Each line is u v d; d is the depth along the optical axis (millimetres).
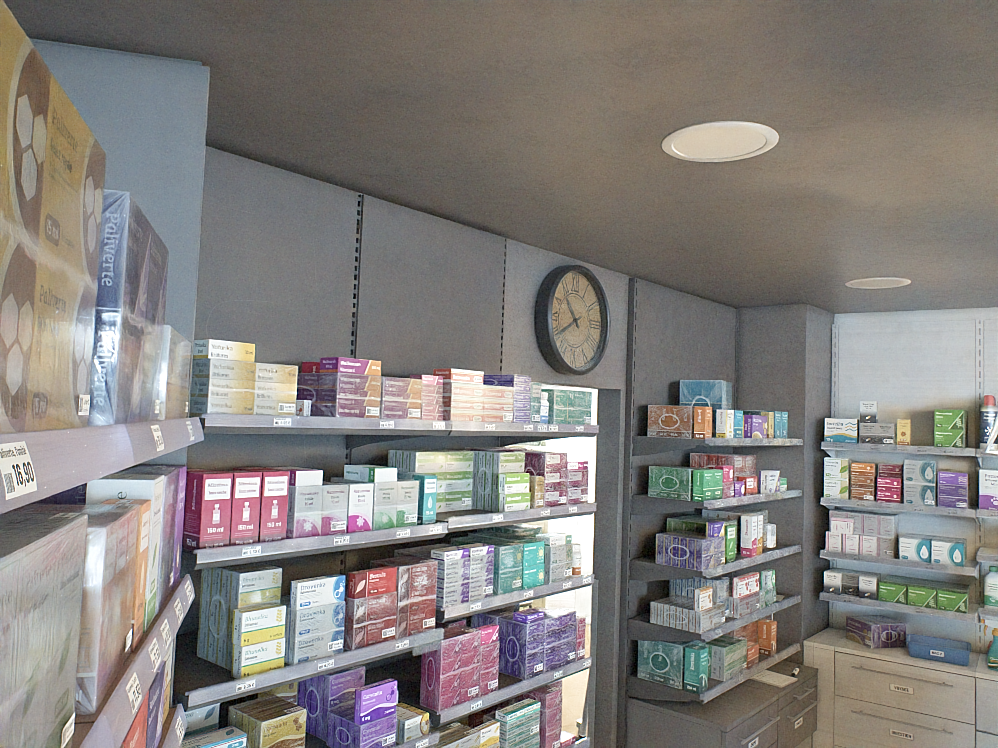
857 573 3685
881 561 3558
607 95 1447
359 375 1658
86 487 1058
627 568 3126
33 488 439
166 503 1108
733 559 3159
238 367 1442
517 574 2050
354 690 1793
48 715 579
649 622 3078
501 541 2098
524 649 2078
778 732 3216
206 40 1289
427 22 1203
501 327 2556
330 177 2020
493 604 1948
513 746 2031
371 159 1864
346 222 2079
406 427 1734
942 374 3731
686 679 2960
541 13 1163
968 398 3664
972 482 3632
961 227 2277
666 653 3021
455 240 2396
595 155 1777
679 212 2229
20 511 821
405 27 1221
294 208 1956
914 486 3512
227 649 1499
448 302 2369
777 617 3739
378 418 1696
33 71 478
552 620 2162
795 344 3776
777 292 3489
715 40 1225
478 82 1412
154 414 983
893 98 1414
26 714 527
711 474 3021
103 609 742
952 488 3429
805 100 1437
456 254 2398
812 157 1737
